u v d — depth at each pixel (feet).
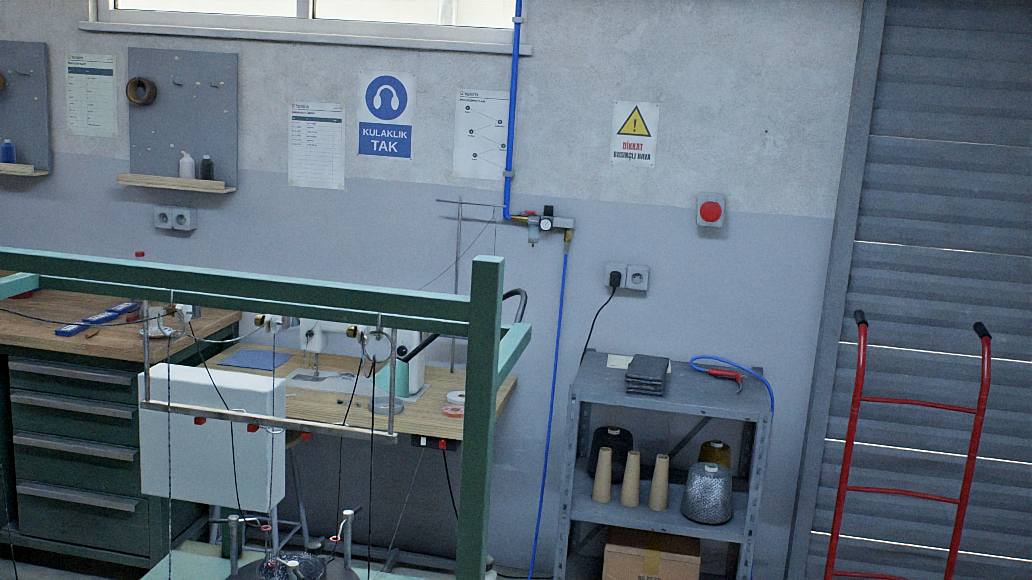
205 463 5.744
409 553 11.313
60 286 4.549
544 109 10.328
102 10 11.216
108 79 11.221
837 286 9.857
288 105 10.864
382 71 10.574
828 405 10.133
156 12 11.093
